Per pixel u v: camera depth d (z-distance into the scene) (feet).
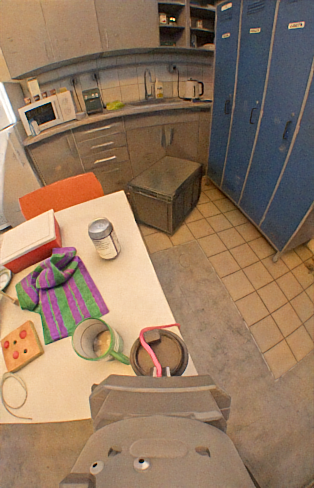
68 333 1.155
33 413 0.761
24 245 1.455
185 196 4.672
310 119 1.926
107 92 4.632
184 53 4.123
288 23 1.190
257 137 3.283
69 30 2.208
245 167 4.091
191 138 5.217
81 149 4.346
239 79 2.826
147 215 4.867
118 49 3.022
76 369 1.014
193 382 0.396
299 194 2.828
